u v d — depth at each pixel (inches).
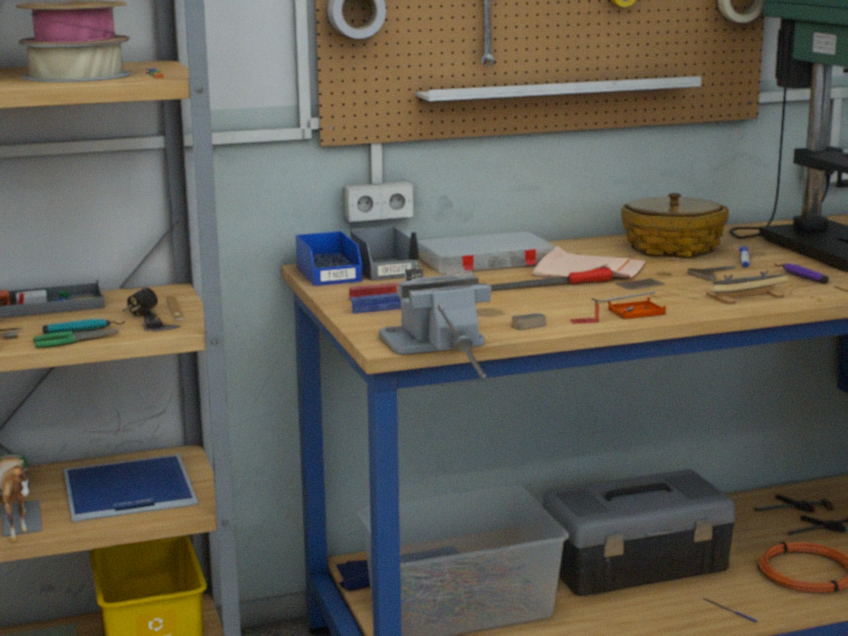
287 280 112.98
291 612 125.55
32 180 107.32
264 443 120.10
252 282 115.54
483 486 128.60
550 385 127.83
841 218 130.19
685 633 109.11
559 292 105.44
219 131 111.00
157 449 115.95
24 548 98.57
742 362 134.14
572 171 122.28
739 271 111.06
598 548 114.09
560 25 117.03
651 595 115.32
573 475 131.51
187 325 100.64
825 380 138.06
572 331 95.37
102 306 105.40
